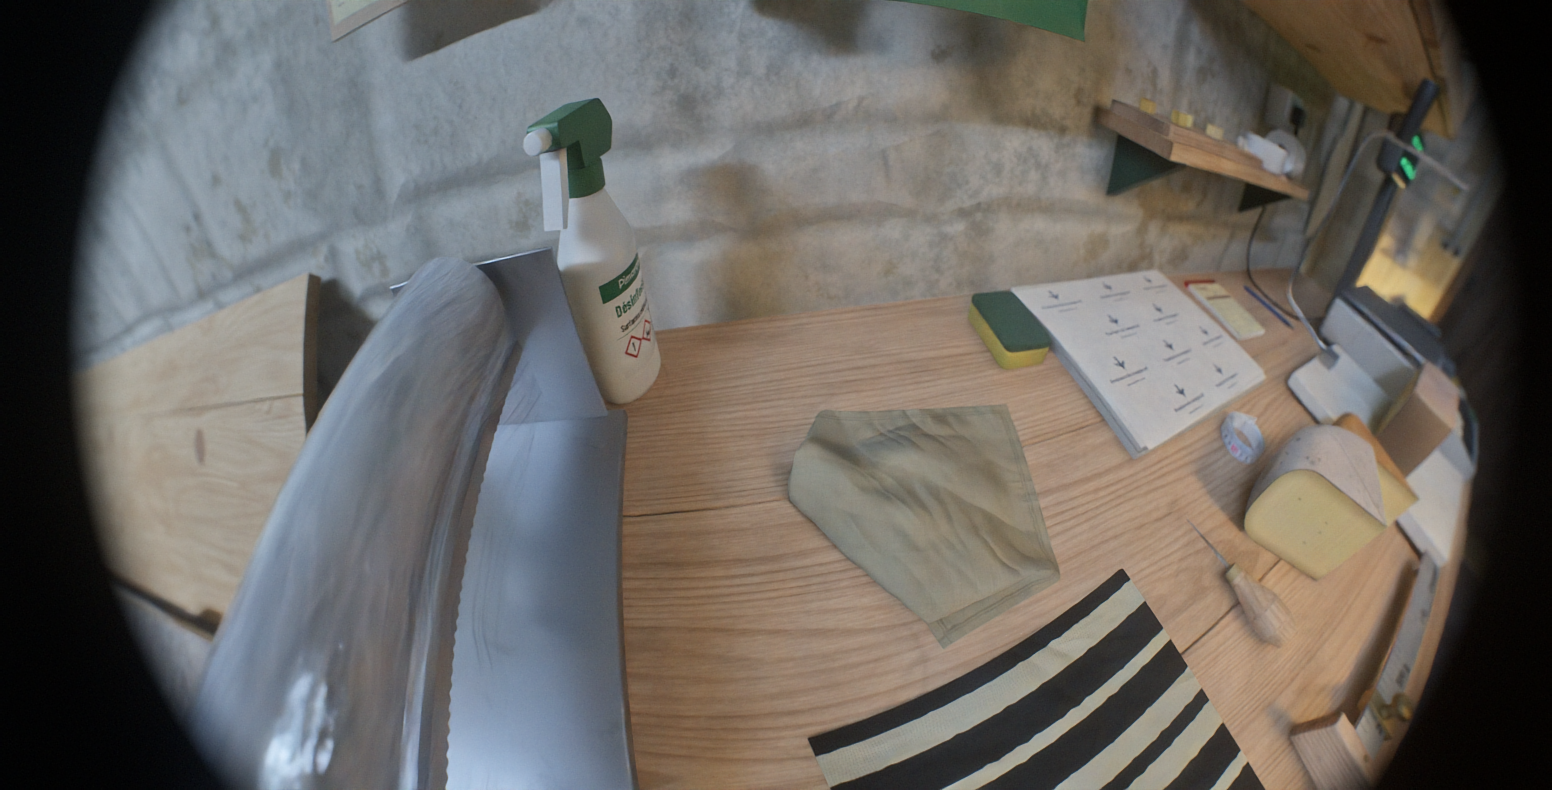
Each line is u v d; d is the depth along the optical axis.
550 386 0.336
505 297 0.282
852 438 0.358
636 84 0.355
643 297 0.375
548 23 0.294
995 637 0.226
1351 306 0.362
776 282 0.510
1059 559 0.263
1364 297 0.354
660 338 0.466
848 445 0.349
